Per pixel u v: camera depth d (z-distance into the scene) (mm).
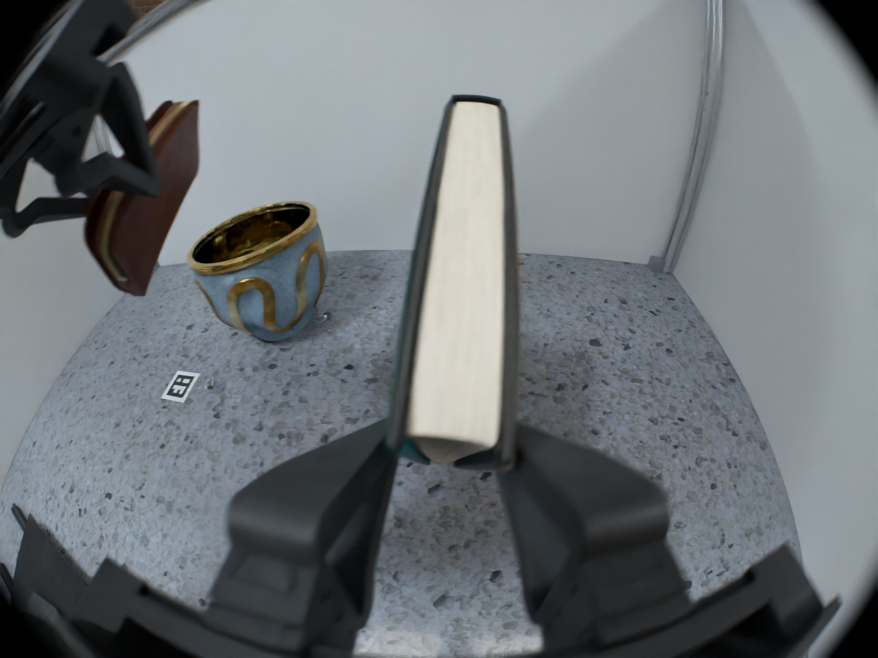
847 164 121
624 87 404
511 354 82
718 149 391
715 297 467
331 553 75
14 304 278
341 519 58
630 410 377
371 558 76
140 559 217
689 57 322
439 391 81
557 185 559
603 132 472
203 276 358
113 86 54
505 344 84
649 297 554
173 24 301
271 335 476
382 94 470
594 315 518
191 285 649
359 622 62
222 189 599
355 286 596
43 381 372
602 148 494
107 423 355
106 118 64
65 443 307
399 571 257
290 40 386
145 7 745
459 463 184
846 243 158
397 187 595
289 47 396
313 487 59
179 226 664
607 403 389
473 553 269
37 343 357
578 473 62
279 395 415
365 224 655
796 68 135
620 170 516
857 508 99
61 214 78
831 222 178
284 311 427
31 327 337
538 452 77
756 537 213
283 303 417
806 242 233
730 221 403
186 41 342
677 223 543
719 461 302
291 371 447
